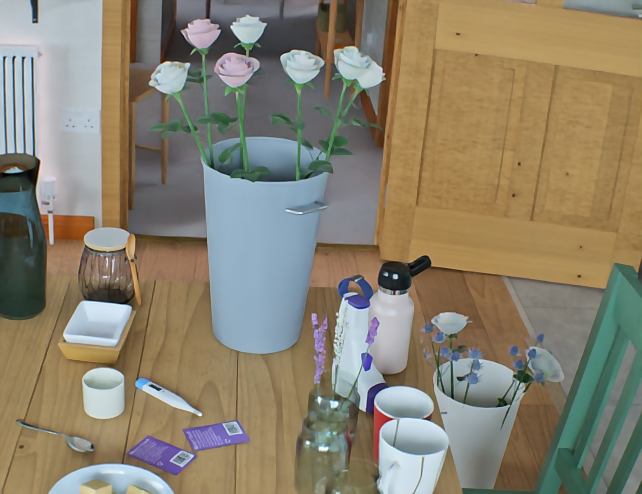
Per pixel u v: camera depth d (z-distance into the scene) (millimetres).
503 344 3187
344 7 6093
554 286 3594
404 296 1523
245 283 1529
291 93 5493
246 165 1433
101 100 3418
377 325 1314
